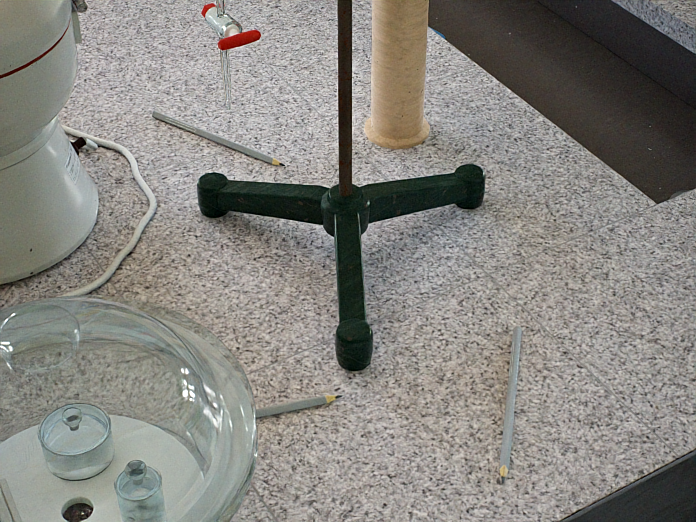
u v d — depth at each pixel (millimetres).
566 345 1078
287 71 1419
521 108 1360
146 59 1440
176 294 1130
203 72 1418
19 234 1124
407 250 1176
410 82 1261
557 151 1298
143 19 1511
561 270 1154
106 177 1266
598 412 1018
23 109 1043
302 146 1306
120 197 1240
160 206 1229
